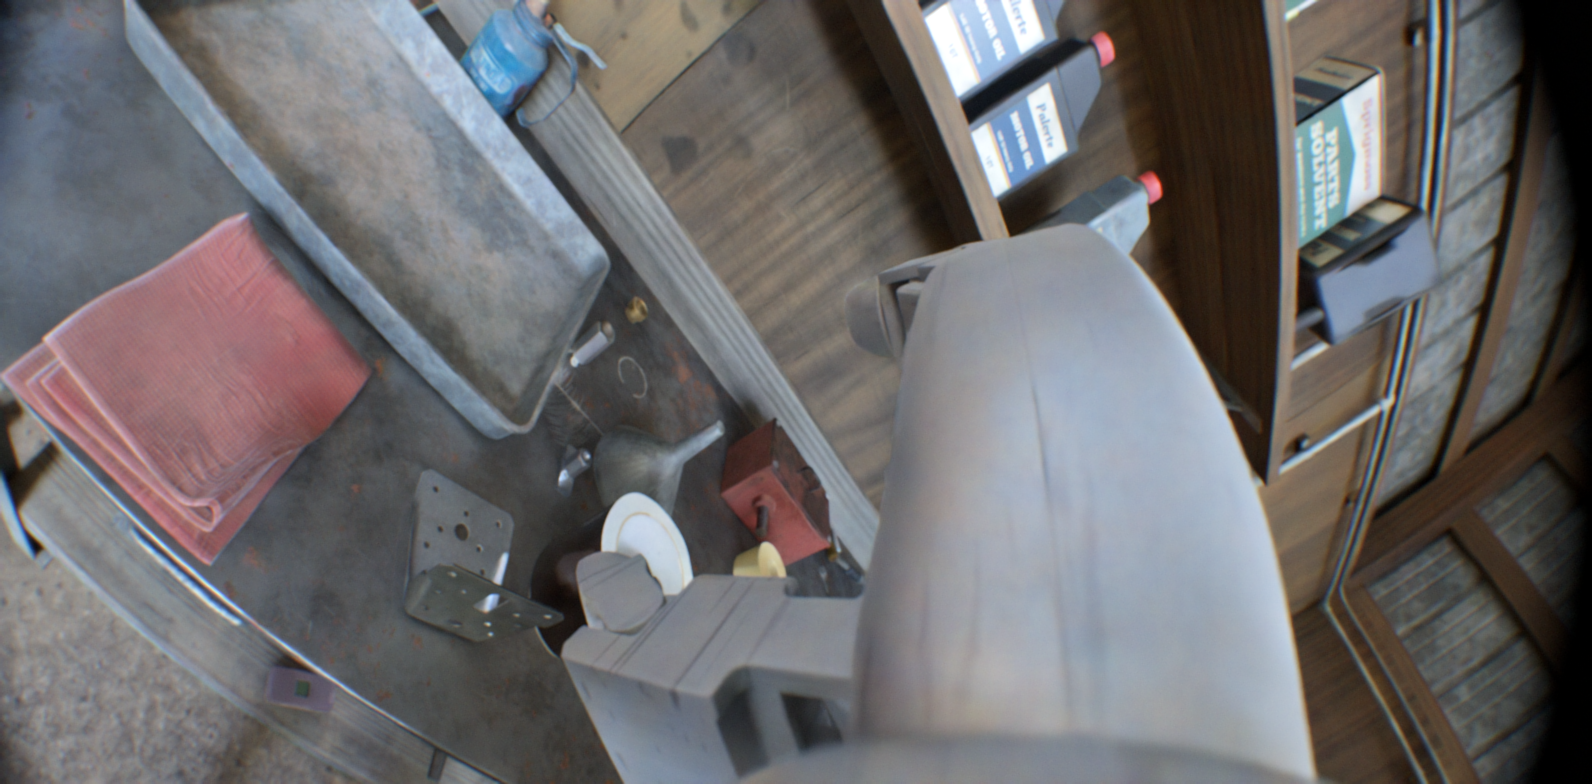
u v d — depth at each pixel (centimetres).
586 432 54.0
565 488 47.2
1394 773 87.8
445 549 34.5
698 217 74.6
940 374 5.1
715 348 84.6
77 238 17.1
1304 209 47.6
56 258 15.8
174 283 21.7
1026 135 52.9
